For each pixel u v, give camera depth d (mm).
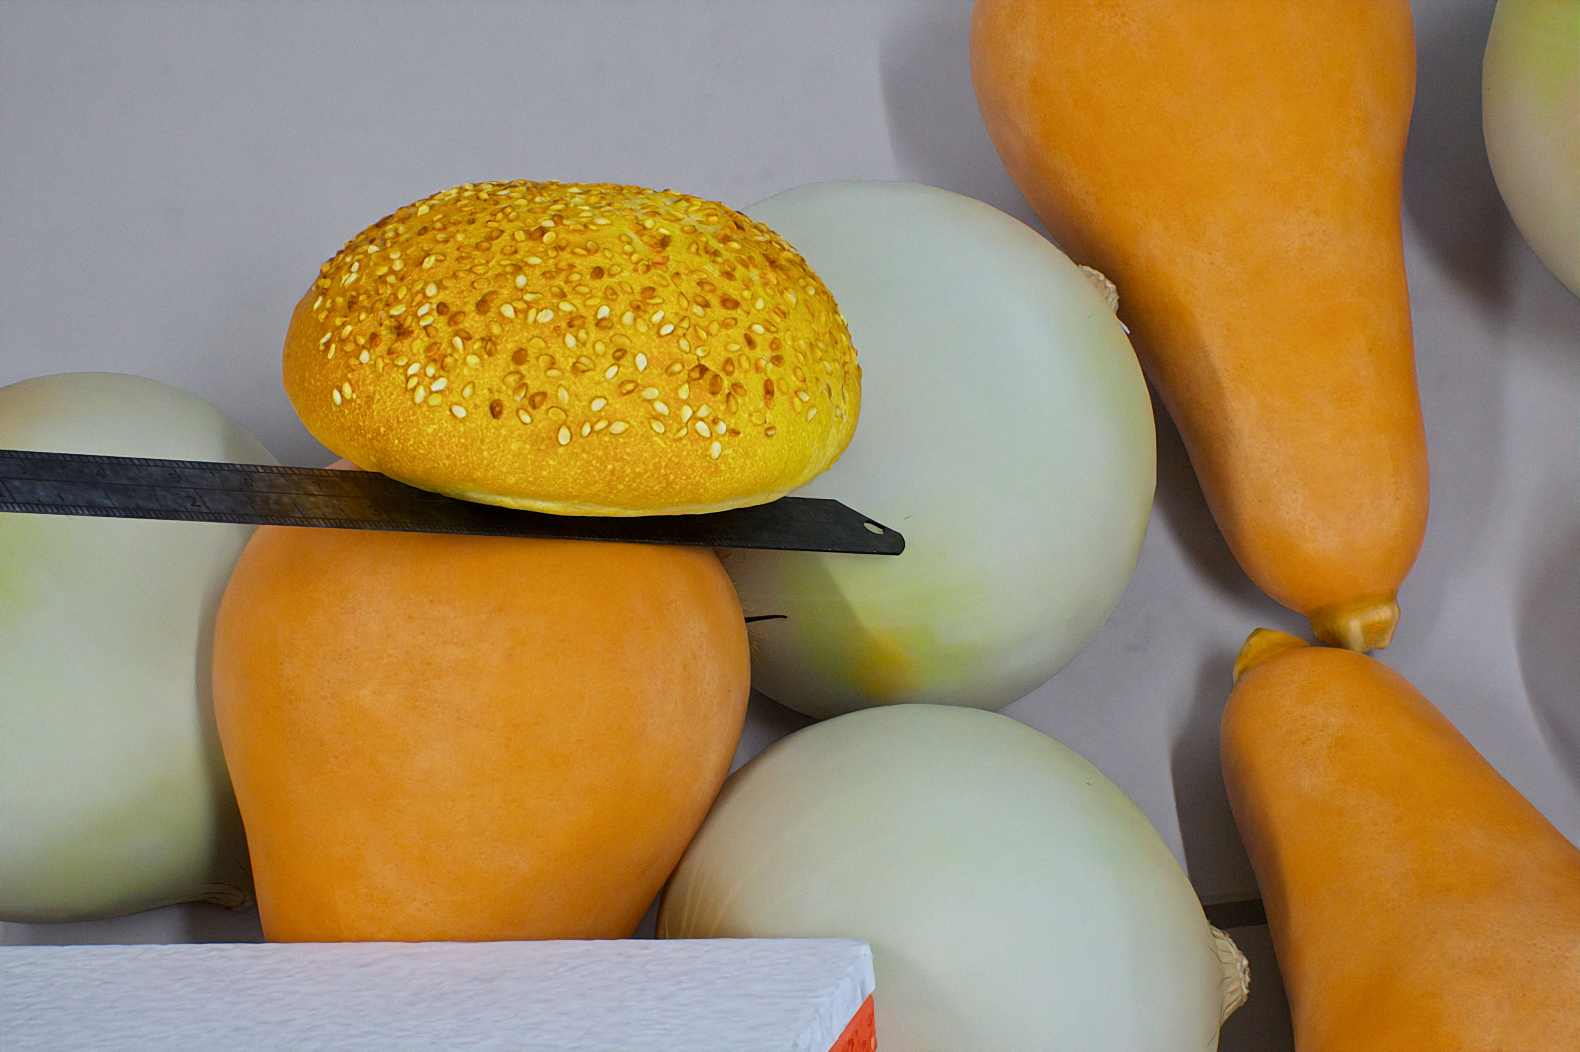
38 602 537
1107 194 601
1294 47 592
